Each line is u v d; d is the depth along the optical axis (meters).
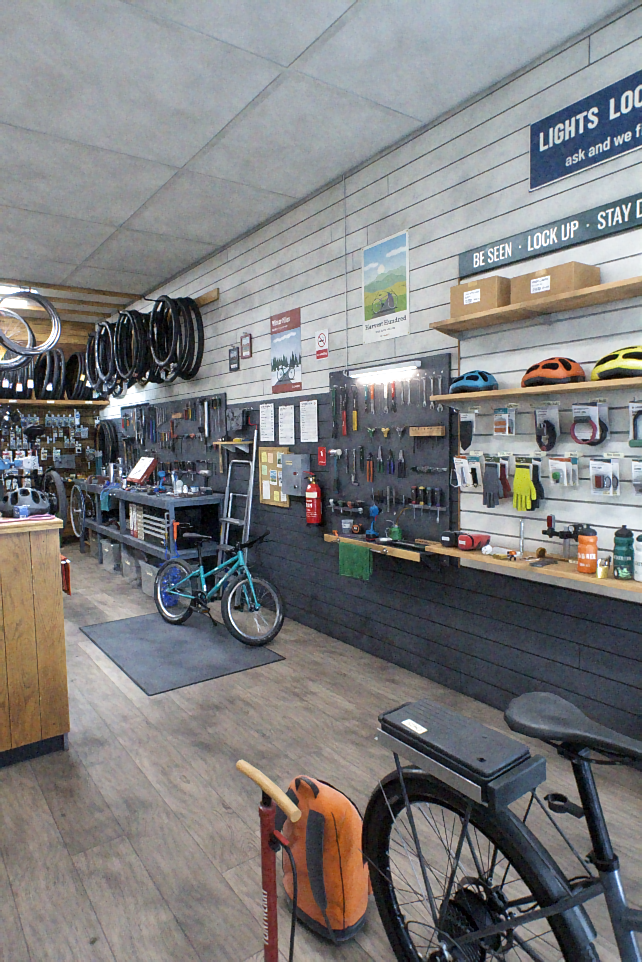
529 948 1.280
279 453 4.667
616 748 0.982
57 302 7.205
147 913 1.813
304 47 2.578
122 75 2.750
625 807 2.275
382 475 3.688
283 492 4.517
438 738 1.279
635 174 2.375
